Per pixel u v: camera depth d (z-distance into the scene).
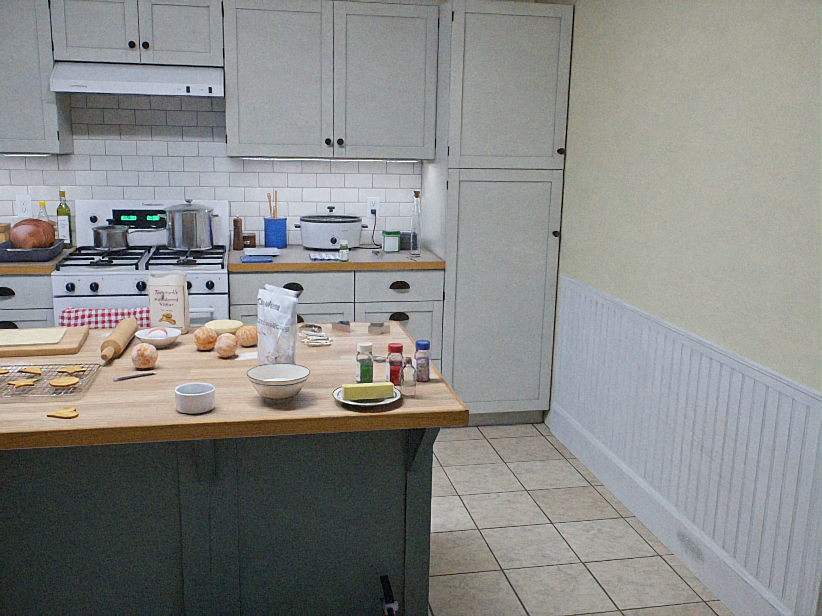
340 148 4.095
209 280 3.731
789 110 2.402
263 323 2.058
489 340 4.201
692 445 2.957
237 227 4.207
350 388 1.889
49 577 2.052
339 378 2.110
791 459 2.419
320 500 2.156
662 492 3.180
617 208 3.522
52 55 3.741
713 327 2.818
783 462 2.455
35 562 2.036
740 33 2.629
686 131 2.961
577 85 3.913
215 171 4.310
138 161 4.221
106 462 2.018
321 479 2.144
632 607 2.734
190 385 1.889
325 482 2.148
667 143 3.096
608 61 3.577
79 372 2.052
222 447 2.062
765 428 2.537
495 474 3.765
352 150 4.110
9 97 3.749
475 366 4.216
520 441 4.176
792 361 2.413
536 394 4.322
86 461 2.008
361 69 4.041
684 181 2.982
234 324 2.534
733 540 2.719
